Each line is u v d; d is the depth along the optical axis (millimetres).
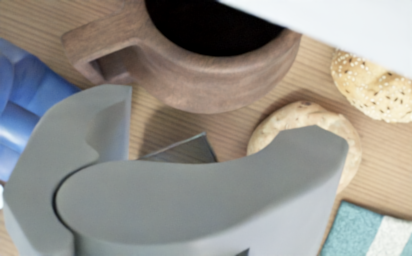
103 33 331
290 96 505
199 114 500
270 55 328
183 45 495
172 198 165
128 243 146
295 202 173
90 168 174
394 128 506
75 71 499
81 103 217
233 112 501
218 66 328
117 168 176
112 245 145
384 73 465
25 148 181
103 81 412
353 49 61
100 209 157
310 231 196
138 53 391
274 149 197
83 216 154
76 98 224
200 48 495
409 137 506
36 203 156
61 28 502
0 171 369
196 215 159
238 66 328
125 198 163
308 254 208
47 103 374
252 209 163
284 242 181
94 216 154
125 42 331
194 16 498
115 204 160
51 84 374
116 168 176
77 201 159
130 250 146
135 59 407
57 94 377
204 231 153
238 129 500
